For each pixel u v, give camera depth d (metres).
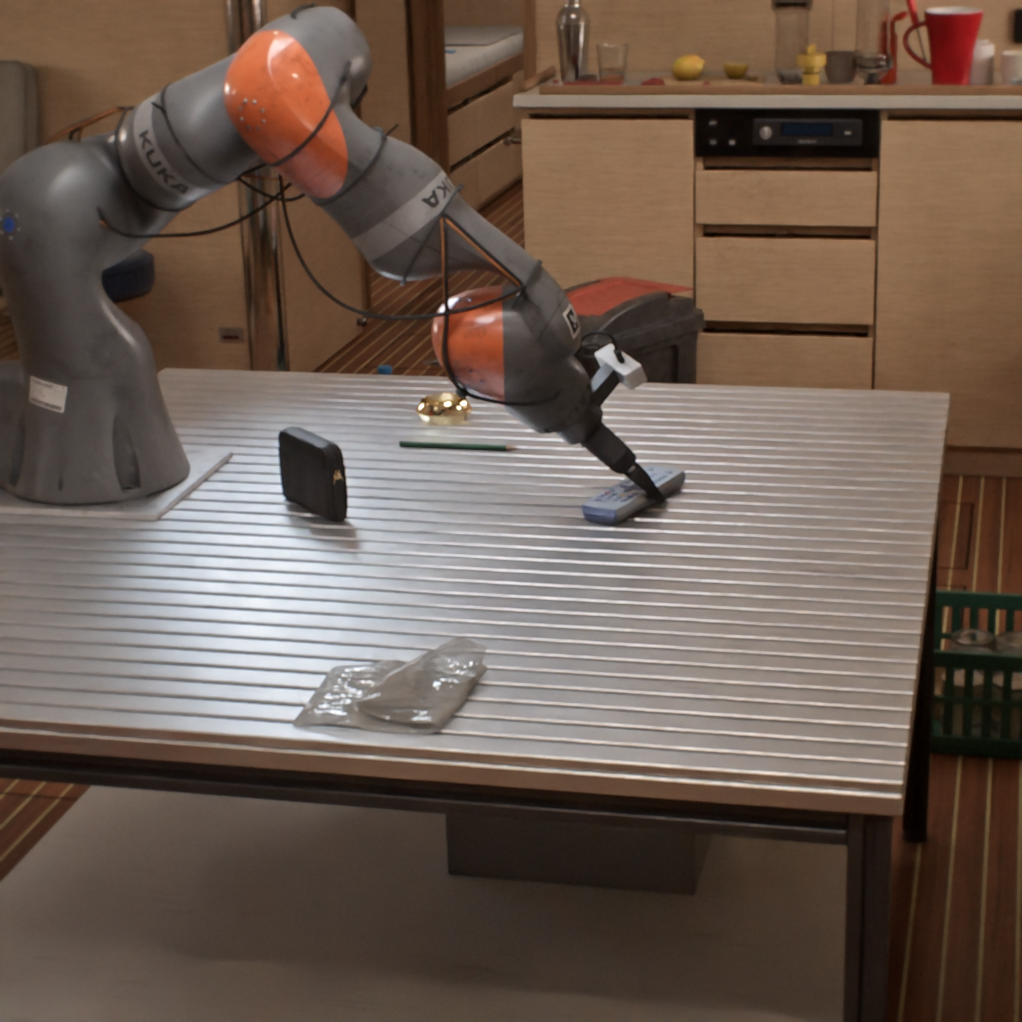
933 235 4.822
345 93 2.364
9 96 5.606
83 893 2.721
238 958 2.555
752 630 2.213
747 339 5.004
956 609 3.790
